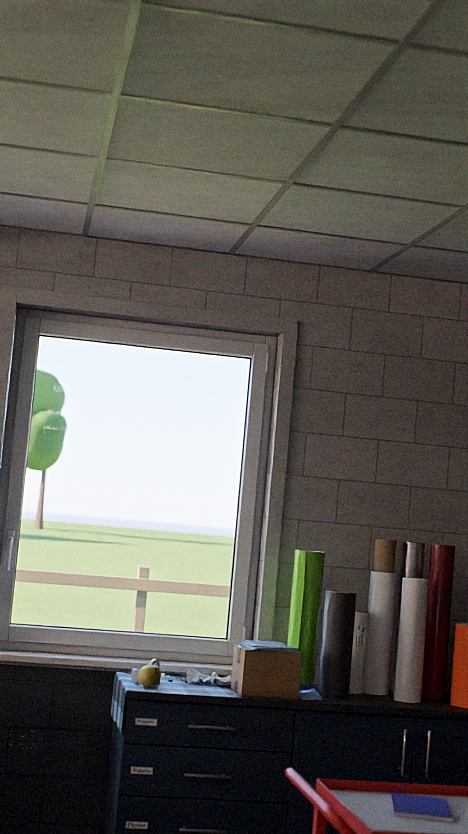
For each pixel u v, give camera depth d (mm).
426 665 4789
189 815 4340
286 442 4973
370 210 4135
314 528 4981
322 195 4001
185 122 3382
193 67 2964
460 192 3827
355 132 3341
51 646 4859
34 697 4742
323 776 4433
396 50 2741
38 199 4380
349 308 5072
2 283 4831
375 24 2621
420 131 3286
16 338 4920
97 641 4870
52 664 4762
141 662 4801
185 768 4349
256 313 5002
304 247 4766
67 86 3168
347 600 4586
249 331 5047
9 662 4735
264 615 4908
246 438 5034
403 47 2721
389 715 4491
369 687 4789
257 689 4425
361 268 5055
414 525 5055
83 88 3175
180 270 4959
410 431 5080
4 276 4835
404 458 5068
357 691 4747
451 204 3967
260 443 5064
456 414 5120
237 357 5086
